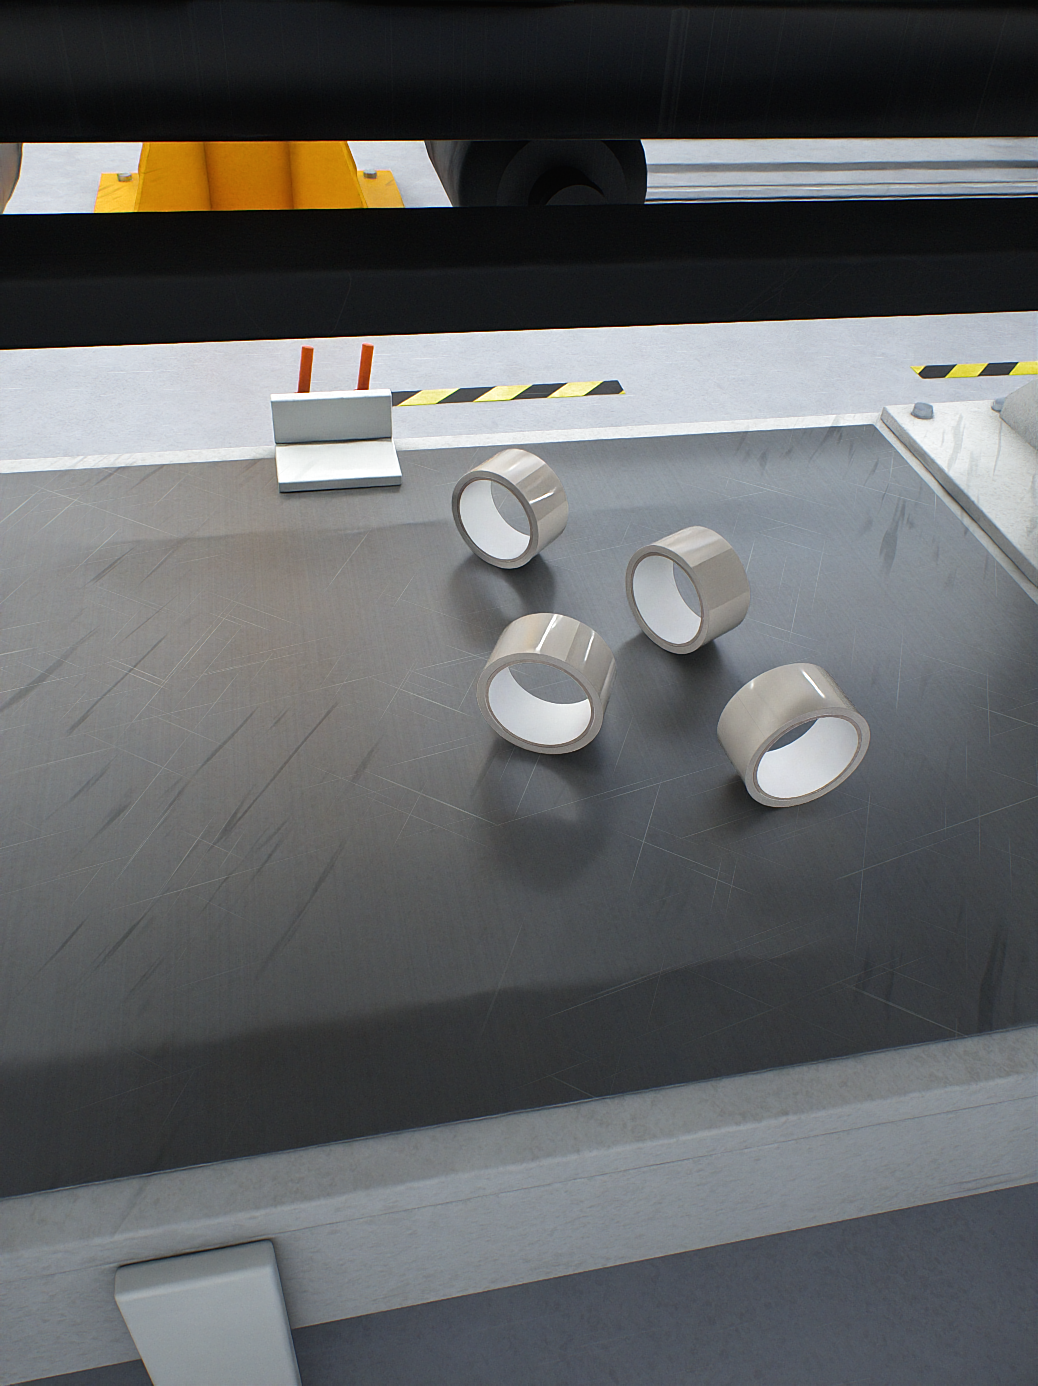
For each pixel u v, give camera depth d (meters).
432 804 0.802
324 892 0.738
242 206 2.230
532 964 0.704
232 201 2.225
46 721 0.846
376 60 0.412
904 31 0.442
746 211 0.431
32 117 0.401
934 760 0.863
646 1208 0.676
